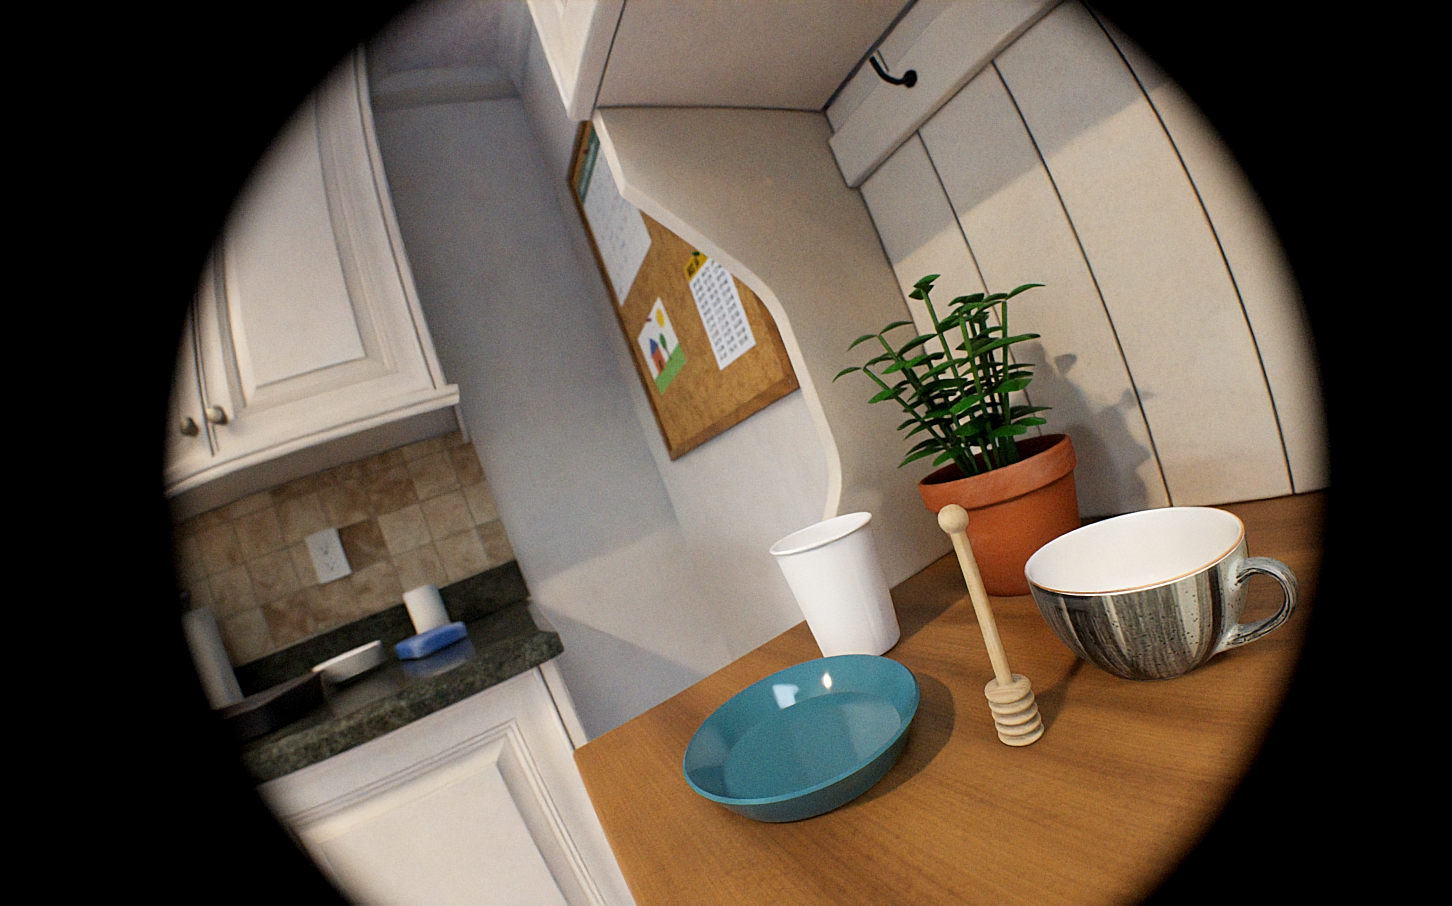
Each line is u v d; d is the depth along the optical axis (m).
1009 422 0.353
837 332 0.491
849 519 0.397
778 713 0.313
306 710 0.681
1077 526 0.345
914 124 0.441
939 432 0.532
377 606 1.088
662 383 1.183
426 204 1.269
